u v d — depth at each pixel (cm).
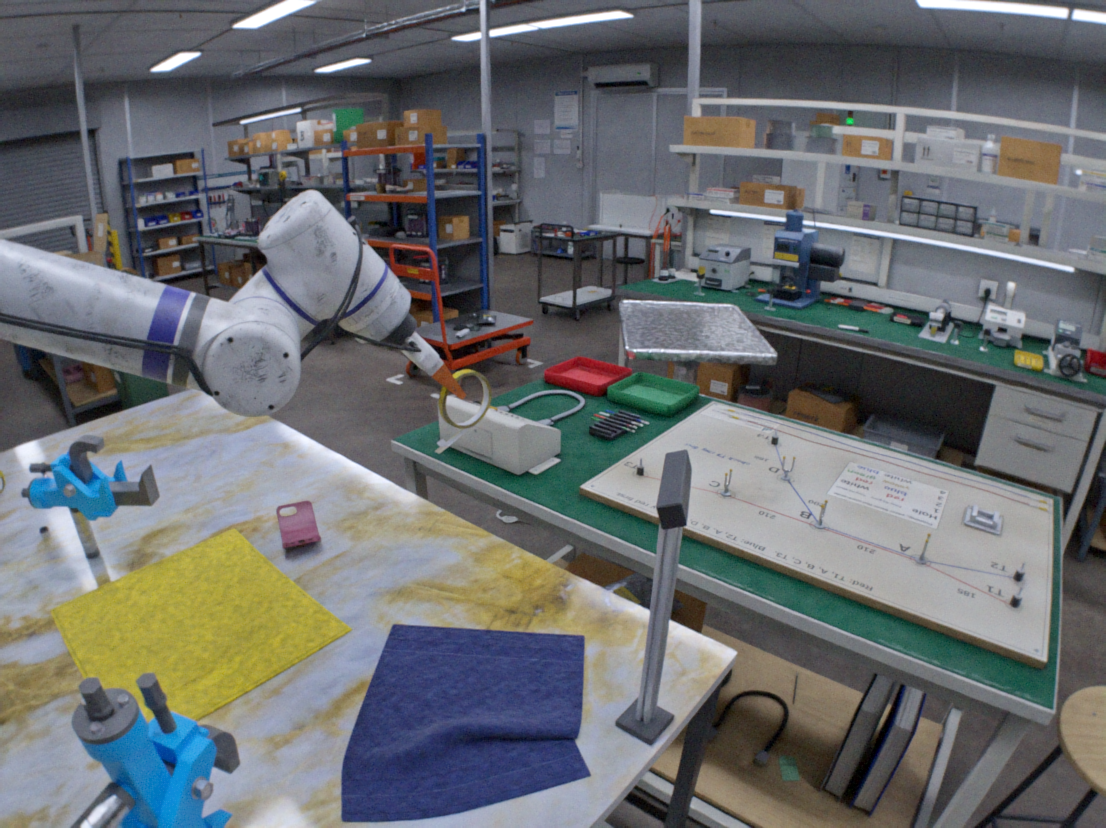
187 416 182.0
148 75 724.7
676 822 111.6
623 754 78.0
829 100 654.4
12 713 75.6
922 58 569.7
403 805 70.1
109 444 163.6
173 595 105.0
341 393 431.5
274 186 611.3
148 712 79.9
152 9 420.9
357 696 87.0
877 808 127.4
